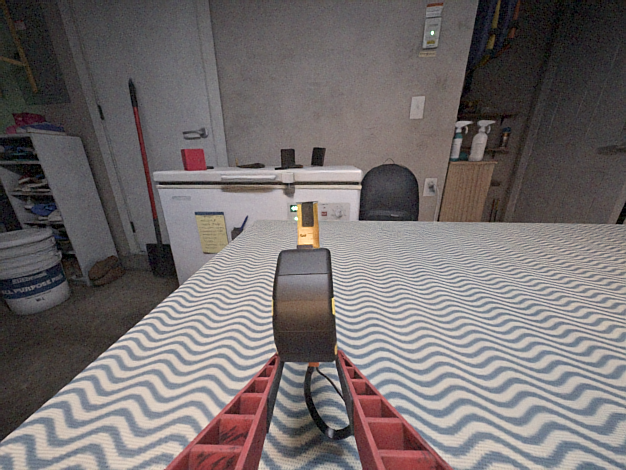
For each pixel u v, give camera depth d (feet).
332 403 0.630
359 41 3.868
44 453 0.533
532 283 1.200
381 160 4.432
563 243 1.731
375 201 3.814
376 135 4.301
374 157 4.434
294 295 0.398
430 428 0.568
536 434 0.552
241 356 0.786
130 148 5.156
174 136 4.908
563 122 5.760
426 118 4.087
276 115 4.455
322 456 0.519
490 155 7.419
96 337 3.871
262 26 4.010
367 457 0.242
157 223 5.374
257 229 2.208
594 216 4.854
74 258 5.443
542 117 6.438
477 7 3.742
